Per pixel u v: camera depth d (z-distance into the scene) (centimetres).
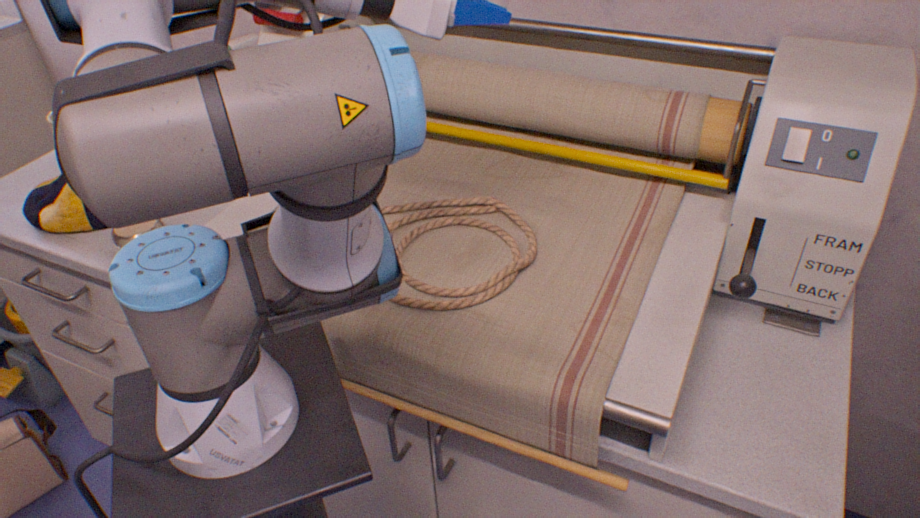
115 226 33.1
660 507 82.7
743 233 87.6
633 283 82.7
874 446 135.6
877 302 117.5
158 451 62.7
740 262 90.3
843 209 80.9
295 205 39.9
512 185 101.4
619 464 77.3
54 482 167.7
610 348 74.1
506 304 80.7
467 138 106.9
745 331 90.0
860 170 79.8
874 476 140.0
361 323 79.1
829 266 84.9
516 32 112.7
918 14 90.9
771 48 94.3
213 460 58.7
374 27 35.5
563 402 69.9
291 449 62.2
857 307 119.7
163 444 60.2
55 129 30.7
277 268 52.5
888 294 115.7
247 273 53.0
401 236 92.6
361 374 83.5
